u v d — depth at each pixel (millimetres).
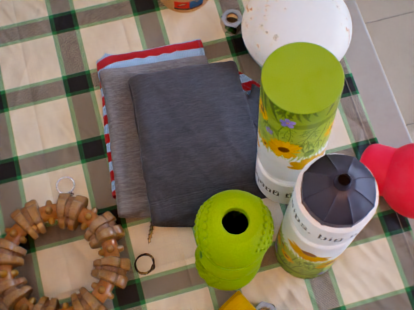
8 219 691
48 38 763
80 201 669
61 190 703
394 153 665
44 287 669
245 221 568
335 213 484
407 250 686
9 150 717
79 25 769
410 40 1772
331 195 482
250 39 713
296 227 541
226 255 523
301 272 646
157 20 772
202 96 710
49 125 727
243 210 527
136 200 681
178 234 688
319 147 559
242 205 528
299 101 495
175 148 686
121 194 675
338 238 510
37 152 716
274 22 703
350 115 736
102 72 716
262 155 598
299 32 698
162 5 779
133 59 736
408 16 1796
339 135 728
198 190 682
